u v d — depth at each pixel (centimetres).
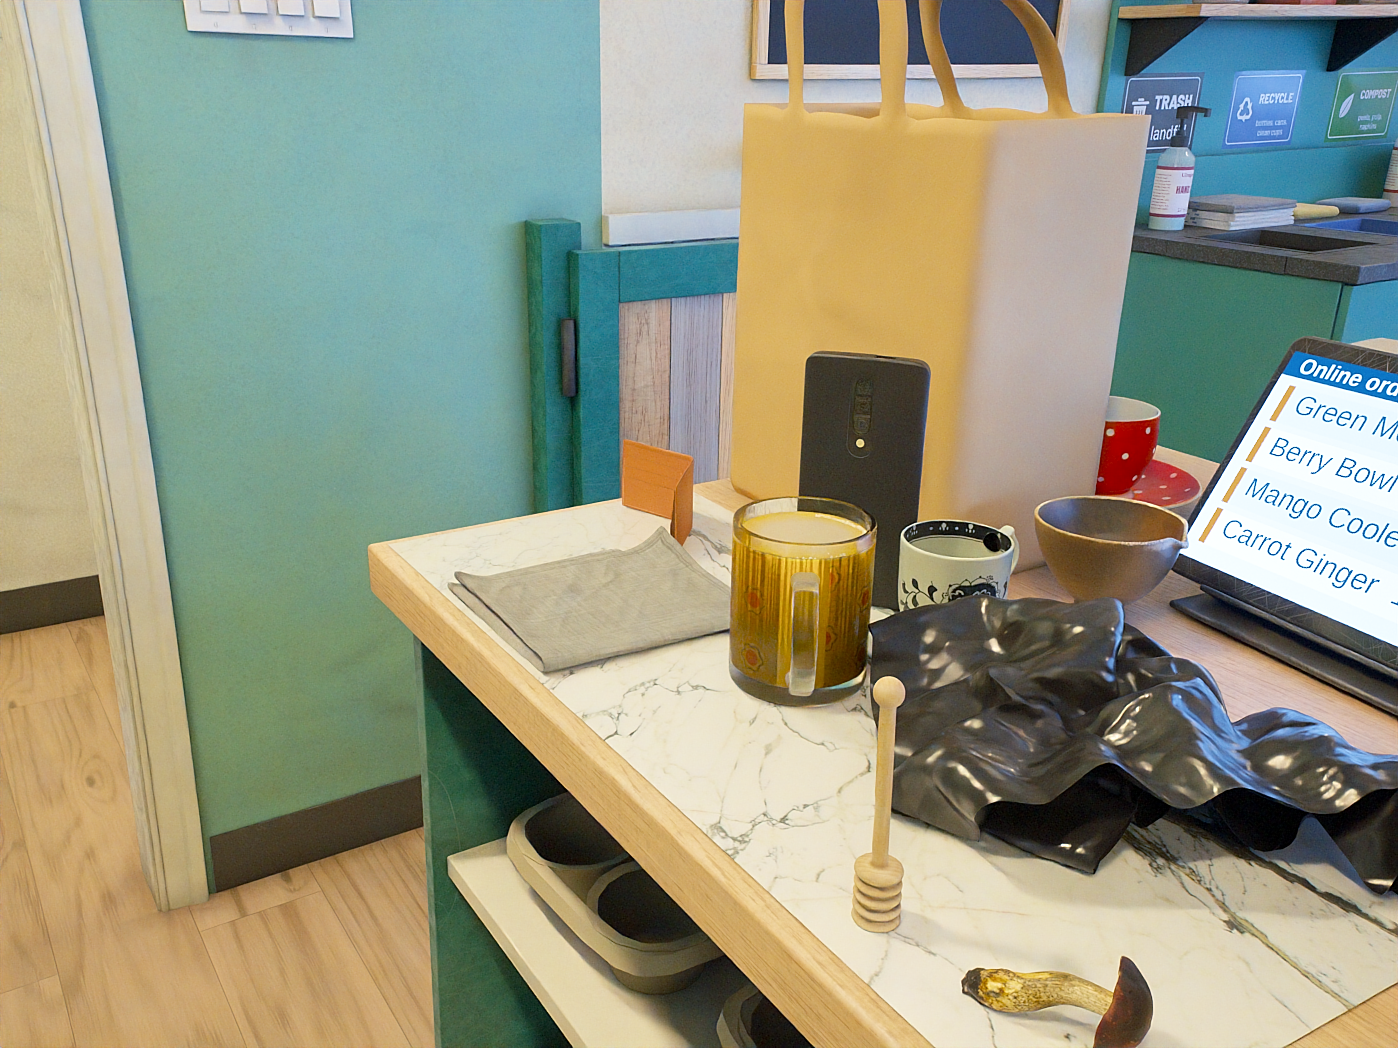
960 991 49.4
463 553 90.3
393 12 175.0
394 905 198.0
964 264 78.1
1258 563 81.0
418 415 194.3
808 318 91.2
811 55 212.0
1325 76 283.9
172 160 165.8
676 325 205.3
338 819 208.0
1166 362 248.4
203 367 175.4
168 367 173.0
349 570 196.0
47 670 269.1
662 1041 84.0
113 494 173.5
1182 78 260.1
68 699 257.7
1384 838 56.0
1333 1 261.5
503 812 103.9
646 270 198.2
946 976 50.2
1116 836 56.3
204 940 190.3
